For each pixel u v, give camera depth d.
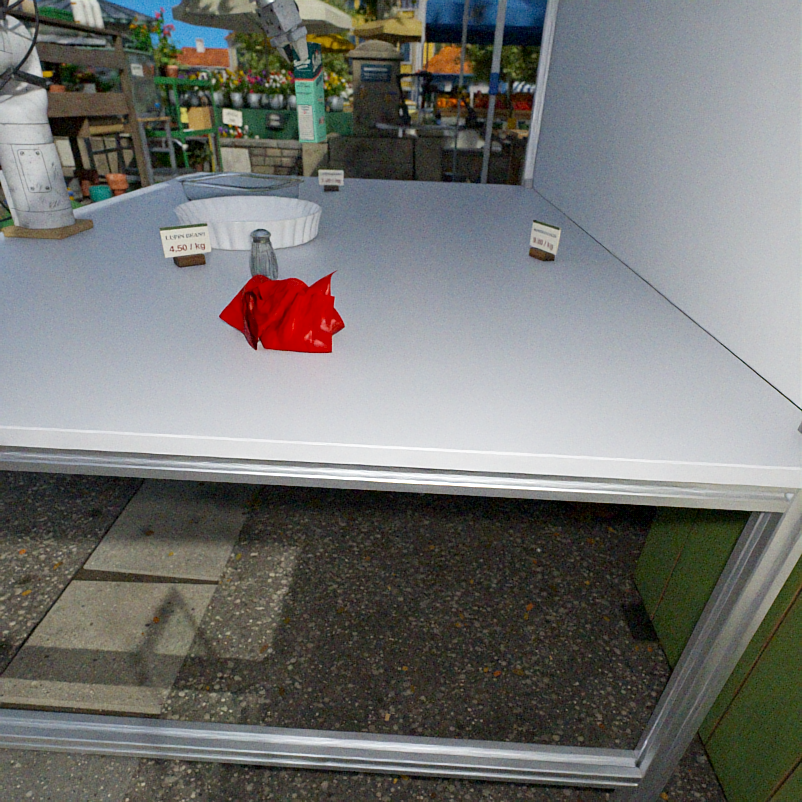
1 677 0.998
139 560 1.259
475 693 1.000
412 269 0.872
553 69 1.561
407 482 0.455
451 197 1.539
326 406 0.477
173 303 0.696
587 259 0.967
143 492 1.472
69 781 0.852
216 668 1.026
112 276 0.787
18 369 0.520
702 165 0.701
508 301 0.747
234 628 1.104
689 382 0.543
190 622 1.114
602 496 0.453
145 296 0.716
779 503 0.448
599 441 0.442
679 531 0.945
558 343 0.621
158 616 1.124
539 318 0.692
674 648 0.941
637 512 1.463
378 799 0.843
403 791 0.854
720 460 0.424
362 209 1.327
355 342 0.604
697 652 0.587
